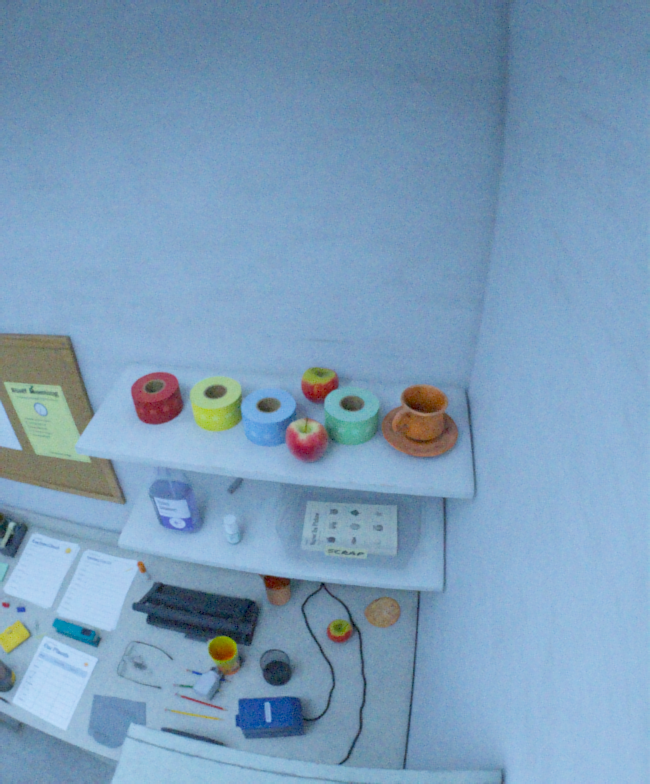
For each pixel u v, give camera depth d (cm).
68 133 86.1
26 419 138.2
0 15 68.5
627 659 25.5
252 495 129.8
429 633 120.4
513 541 60.1
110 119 83.9
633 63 26.6
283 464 93.8
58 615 146.1
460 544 97.9
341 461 94.2
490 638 62.1
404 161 82.8
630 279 32.7
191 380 113.7
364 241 93.4
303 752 115.2
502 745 44.8
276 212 92.5
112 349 118.4
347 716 123.8
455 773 41.0
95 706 122.2
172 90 79.6
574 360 45.2
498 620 60.1
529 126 59.5
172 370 116.8
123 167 90.0
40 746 175.0
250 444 97.9
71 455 144.2
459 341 103.0
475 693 62.8
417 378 110.2
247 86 78.0
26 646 135.2
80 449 97.6
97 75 78.1
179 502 112.3
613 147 33.5
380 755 113.6
